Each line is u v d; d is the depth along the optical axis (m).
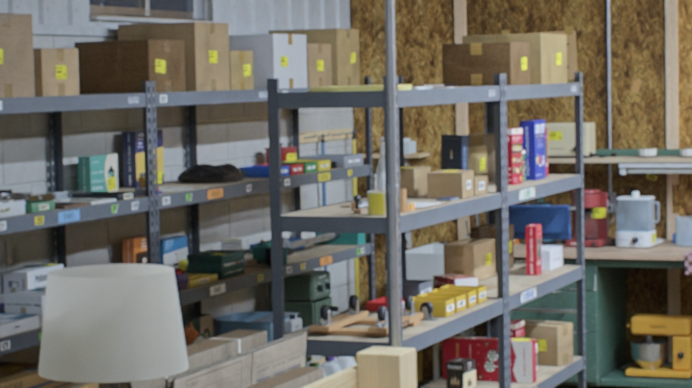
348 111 10.401
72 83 6.721
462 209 6.510
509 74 7.323
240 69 8.079
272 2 9.385
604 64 9.860
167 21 8.239
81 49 7.378
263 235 9.306
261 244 8.515
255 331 5.819
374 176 10.279
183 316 8.330
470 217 10.222
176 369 3.487
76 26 7.519
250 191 8.041
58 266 7.074
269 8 9.376
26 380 6.553
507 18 10.054
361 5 10.386
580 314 8.162
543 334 7.918
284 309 8.391
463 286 6.972
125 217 7.953
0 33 6.216
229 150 8.923
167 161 8.312
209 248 8.724
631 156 9.738
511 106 10.082
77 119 7.556
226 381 5.225
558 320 9.289
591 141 9.682
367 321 6.332
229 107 8.921
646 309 9.867
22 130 7.160
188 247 8.515
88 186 7.406
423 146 10.301
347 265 10.392
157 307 3.458
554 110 9.988
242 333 5.779
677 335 9.261
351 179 10.443
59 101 6.519
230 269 7.949
